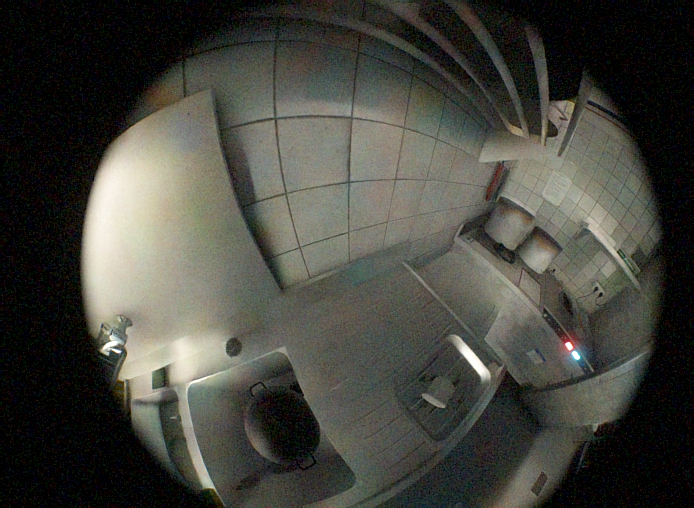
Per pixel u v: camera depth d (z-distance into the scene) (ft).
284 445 0.957
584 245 1.715
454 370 1.262
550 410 1.321
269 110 0.414
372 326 1.597
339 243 1.427
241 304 1.040
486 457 1.406
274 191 0.766
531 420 1.778
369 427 0.866
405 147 1.050
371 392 1.106
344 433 0.803
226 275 0.803
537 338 2.165
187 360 0.763
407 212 1.693
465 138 1.273
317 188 0.935
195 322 0.753
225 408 0.912
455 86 0.650
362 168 1.013
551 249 2.216
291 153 0.668
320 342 1.396
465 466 1.371
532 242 2.717
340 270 1.611
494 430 1.991
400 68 0.487
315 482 0.503
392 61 0.428
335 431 0.805
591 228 1.194
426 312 1.779
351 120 0.701
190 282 0.601
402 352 1.413
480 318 2.126
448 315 1.765
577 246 1.936
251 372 1.241
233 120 0.336
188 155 0.259
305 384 1.072
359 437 0.789
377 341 1.468
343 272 1.648
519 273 2.590
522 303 2.180
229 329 1.089
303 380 1.095
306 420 1.333
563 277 2.529
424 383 1.176
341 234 1.372
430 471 1.455
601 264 1.247
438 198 1.851
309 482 0.500
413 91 0.663
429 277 2.686
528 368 2.364
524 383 2.462
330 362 1.268
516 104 0.467
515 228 2.891
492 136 1.340
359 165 0.982
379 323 1.631
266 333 1.340
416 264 2.961
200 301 0.723
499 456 1.283
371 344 1.437
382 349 1.423
